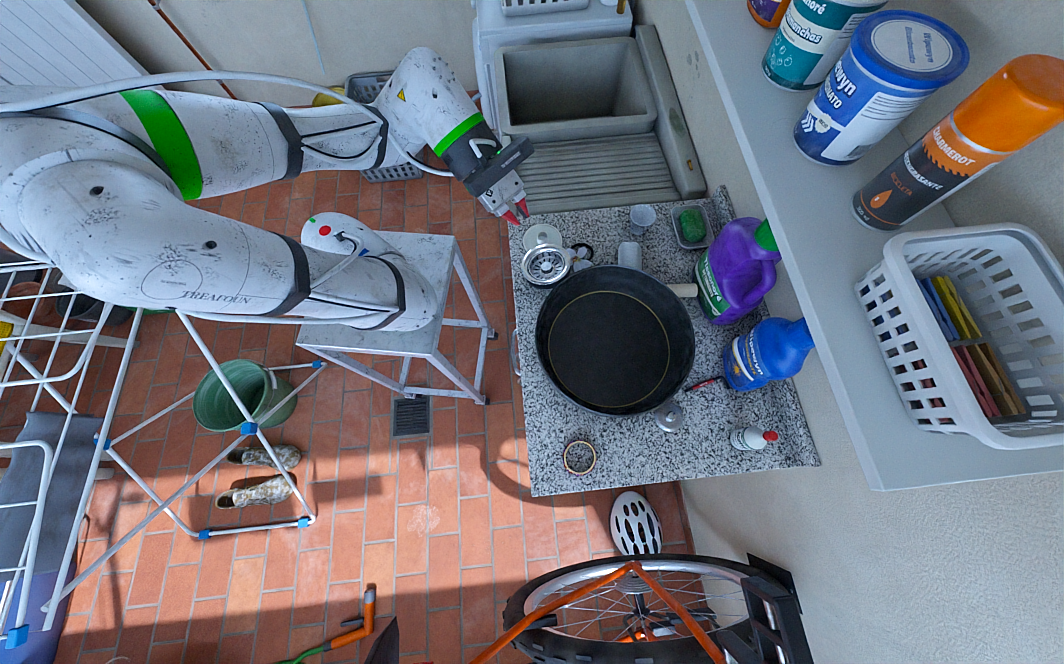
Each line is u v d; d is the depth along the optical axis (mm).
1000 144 334
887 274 379
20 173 312
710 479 1239
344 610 1445
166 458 1649
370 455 1642
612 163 1176
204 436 1680
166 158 426
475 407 1709
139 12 1772
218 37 1902
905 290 352
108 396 1749
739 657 490
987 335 404
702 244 958
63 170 323
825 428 713
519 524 1542
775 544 913
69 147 327
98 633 1430
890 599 611
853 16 446
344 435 1673
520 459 1628
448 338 1827
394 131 649
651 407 741
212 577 1489
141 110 410
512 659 1385
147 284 324
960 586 503
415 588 1467
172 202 352
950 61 385
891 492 590
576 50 1331
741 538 1075
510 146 614
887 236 459
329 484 1603
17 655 1306
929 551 539
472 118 621
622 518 1441
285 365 1790
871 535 635
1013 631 449
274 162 527
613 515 1488
